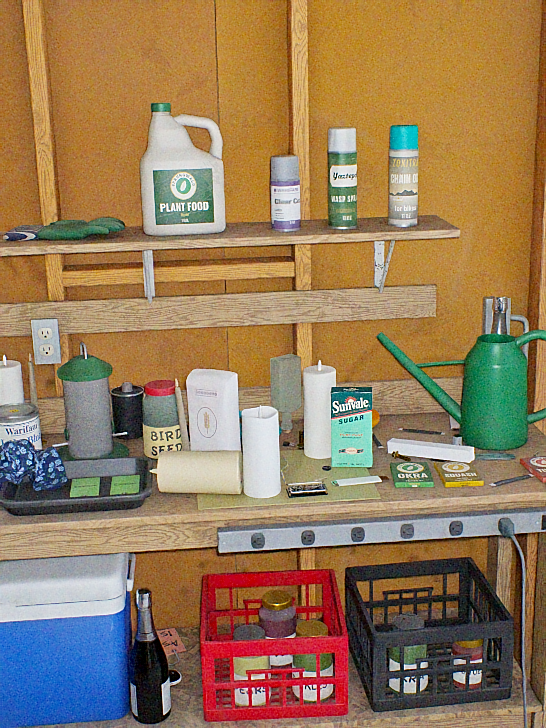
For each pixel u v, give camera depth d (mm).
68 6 2425
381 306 2587
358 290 2570
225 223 2500
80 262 2595
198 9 2454
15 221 2552
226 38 2479
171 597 2880
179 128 2305
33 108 2396
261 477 2168
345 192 2356
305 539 2198
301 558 2787
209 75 2499
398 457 2370
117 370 2683
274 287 2661
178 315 2544
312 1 2474
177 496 2209
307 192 2512
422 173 2615
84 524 2106
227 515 2131
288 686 2503
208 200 2331
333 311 2579
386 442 2484
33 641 2317
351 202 2367
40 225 2391
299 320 2577
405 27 2511
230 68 2499
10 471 2238
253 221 2608
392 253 2665
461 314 2729
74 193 2546
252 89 2517
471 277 2703
